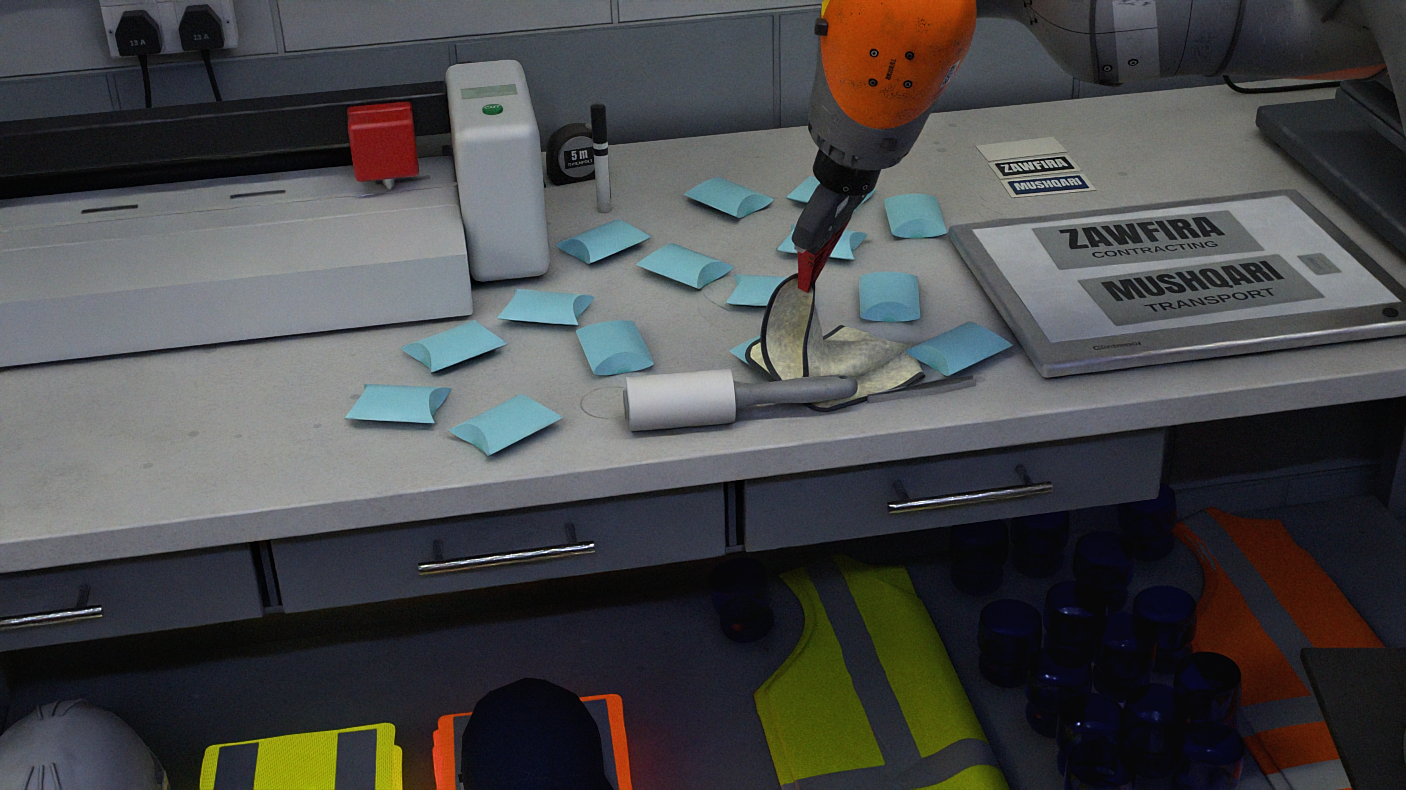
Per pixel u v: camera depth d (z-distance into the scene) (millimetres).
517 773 2070
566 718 2116
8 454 1665
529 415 1658
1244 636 2448
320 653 2491
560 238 2021
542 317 1831
